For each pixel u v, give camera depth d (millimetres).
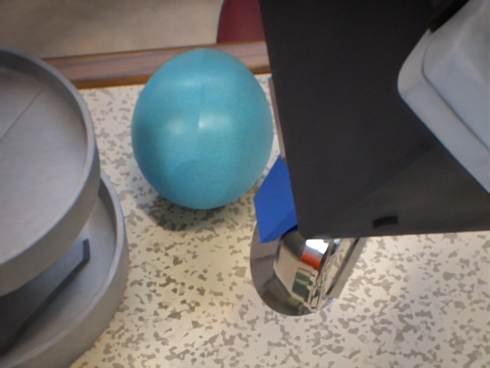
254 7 997
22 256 418
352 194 252
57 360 464
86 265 496
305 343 477
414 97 172
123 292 491
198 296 492
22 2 1739
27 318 478
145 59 572
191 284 495
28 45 1686
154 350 477
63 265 493
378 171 242
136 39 1688
